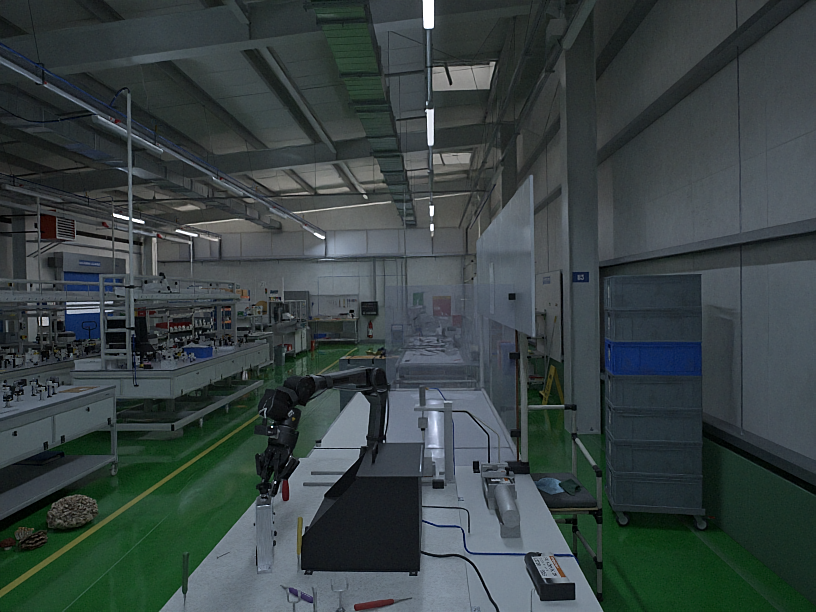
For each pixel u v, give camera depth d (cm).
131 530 393.7
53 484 436.5
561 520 339.6
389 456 145.0
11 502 397.5
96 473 525.1
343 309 1965.4
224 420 749.0
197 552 358.4
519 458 234.3
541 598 129.2
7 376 621.2
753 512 338.3
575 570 143.6
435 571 129.3
